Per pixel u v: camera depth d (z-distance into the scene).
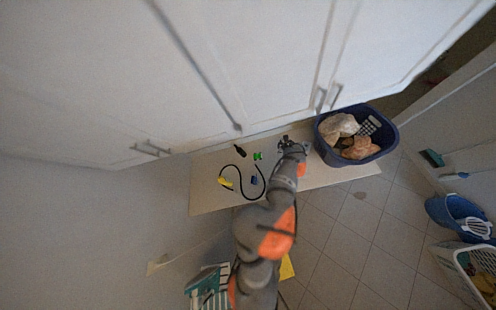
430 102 1.265
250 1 0.204
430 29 0.306
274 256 0.328
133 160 0.564
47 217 0.429
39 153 0.408
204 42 0.235
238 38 0.245
